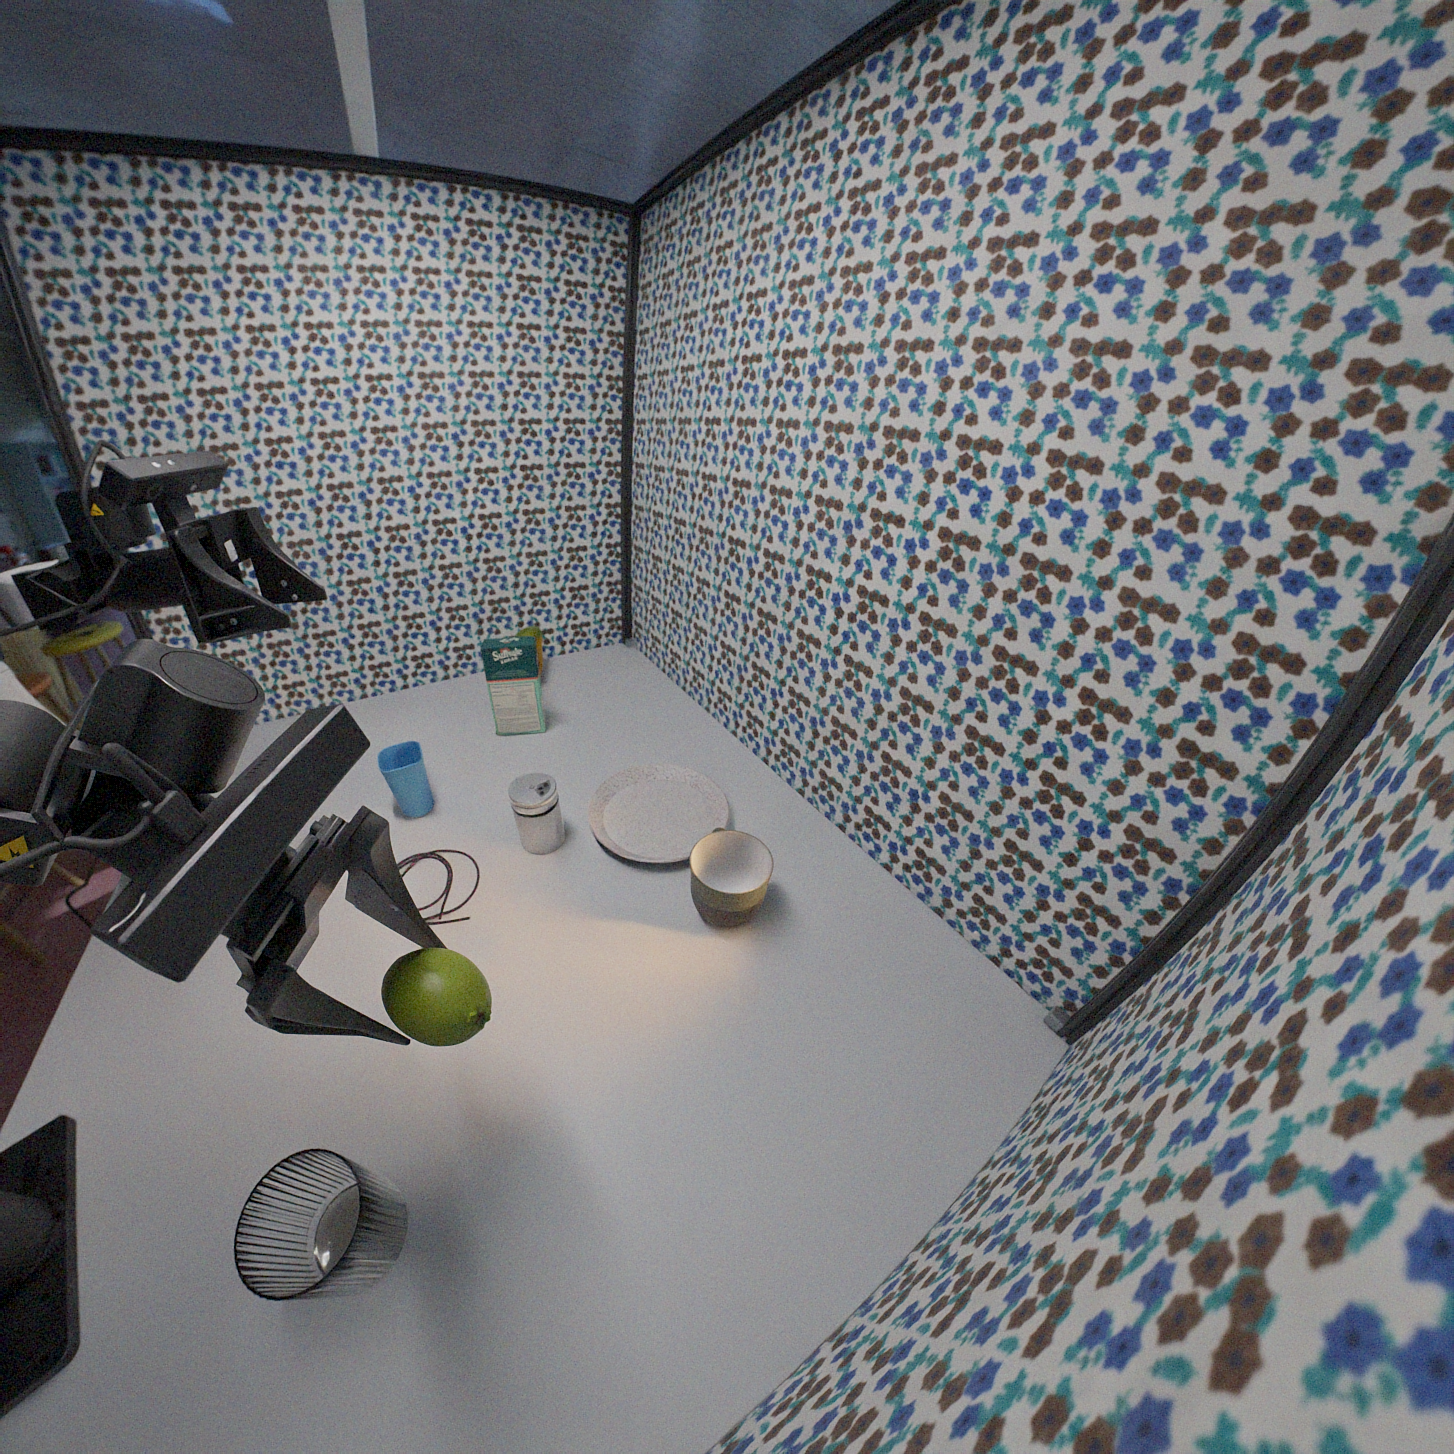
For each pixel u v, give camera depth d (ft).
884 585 1.701
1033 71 0.718
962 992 1.482
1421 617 0.499
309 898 0.575
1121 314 0.819
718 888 1.851
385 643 2.827
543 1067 1.202
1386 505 0.529
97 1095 0.777
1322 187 0.448
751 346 1.925
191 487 0.977
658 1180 0.966
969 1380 0.324
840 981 1.538
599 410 2.930
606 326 2.666
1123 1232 0.358
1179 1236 0.288
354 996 1.270
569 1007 1.387
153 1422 0.362
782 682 2.354
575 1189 0.923
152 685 0.472
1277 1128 0.287
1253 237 0.560
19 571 0.812
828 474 1.782
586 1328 0.663
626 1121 1.096
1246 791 0.838
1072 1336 0.283
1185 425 0.793
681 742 2.763
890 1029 1.374
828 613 1.981
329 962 1.351
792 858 2.053
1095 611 1.096
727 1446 0.484
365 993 1.289
